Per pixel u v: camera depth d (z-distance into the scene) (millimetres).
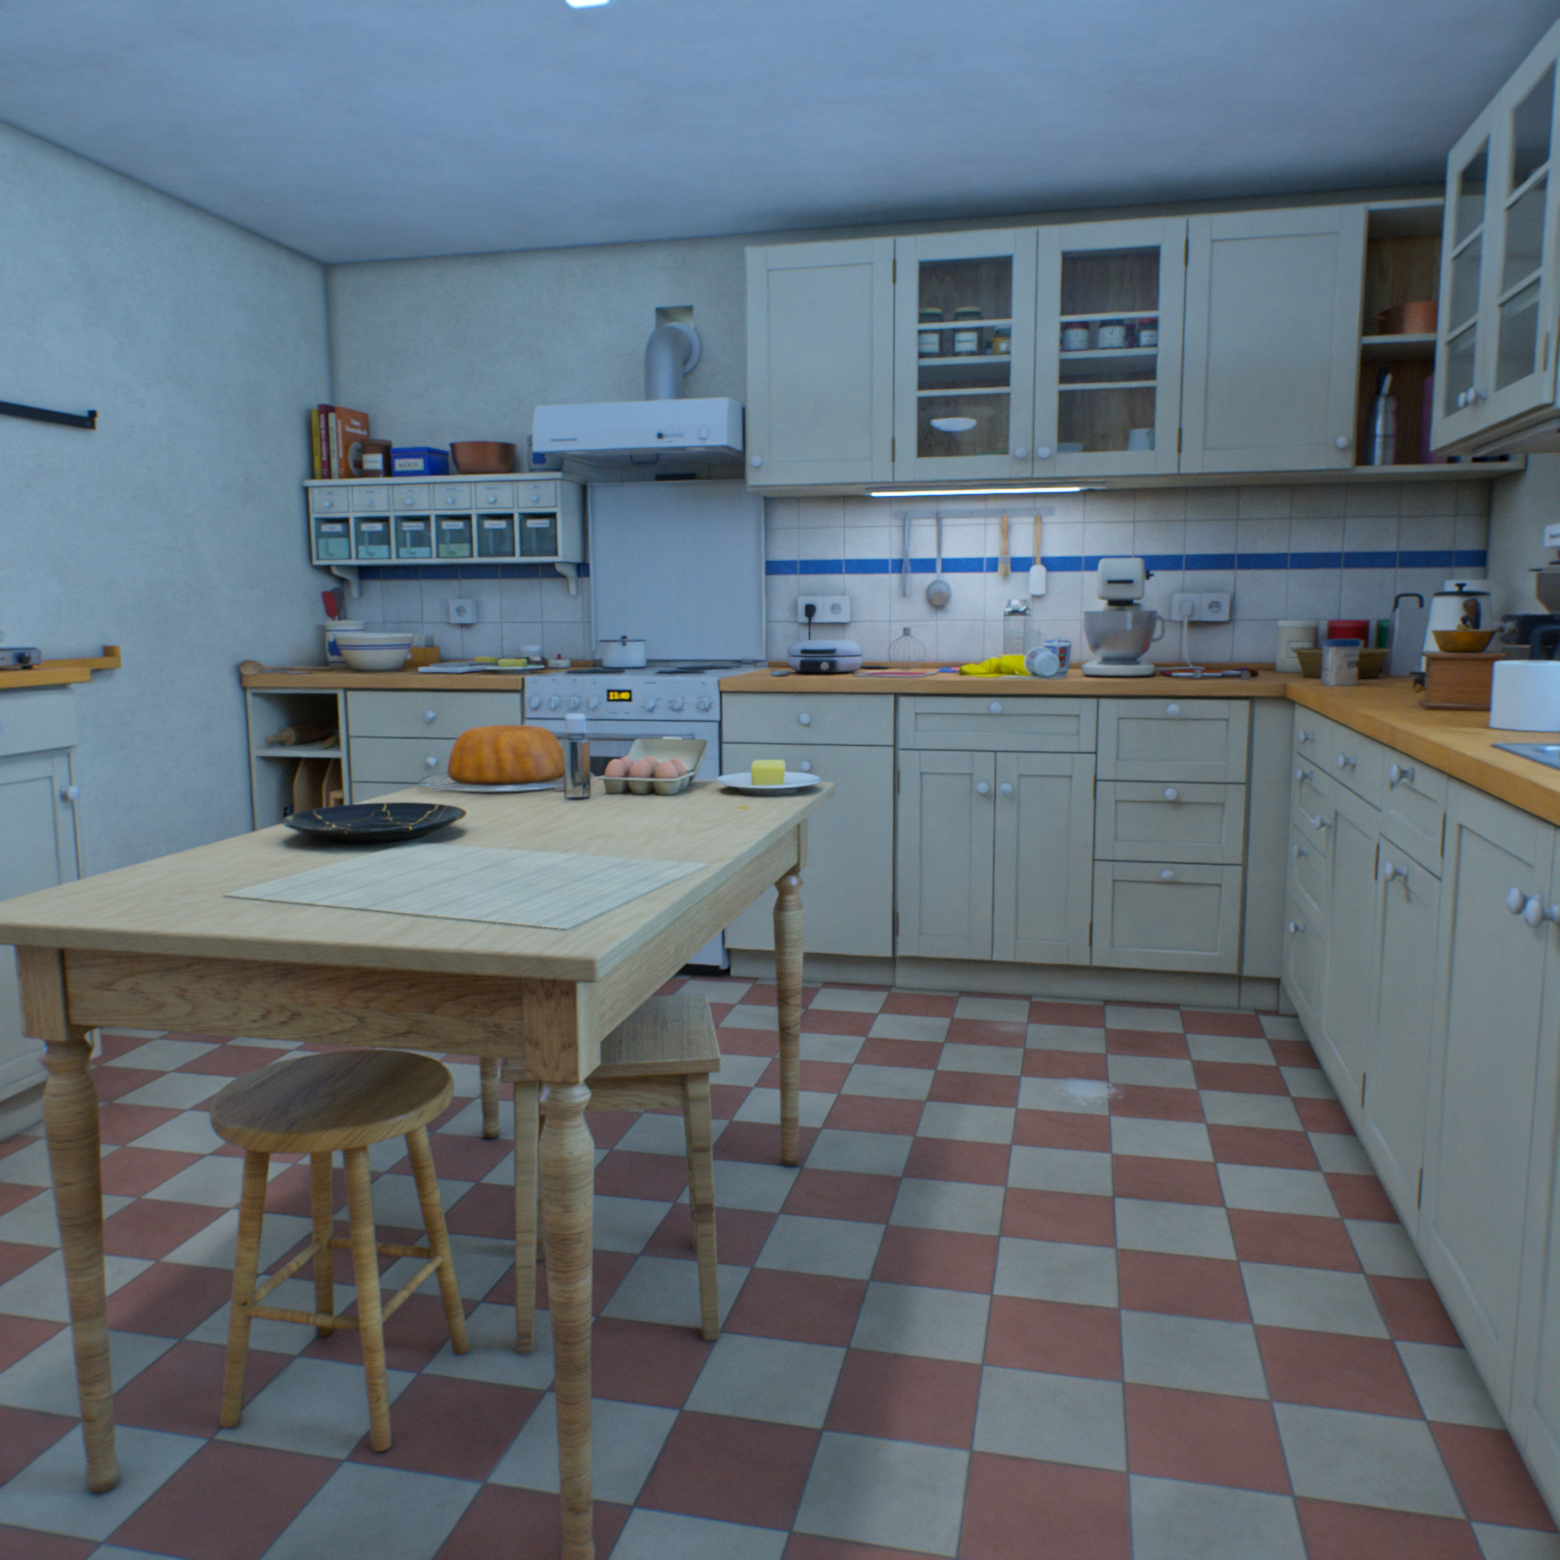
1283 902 3469
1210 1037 3327
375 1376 1714
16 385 3188
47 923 1456
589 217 3927
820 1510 1603
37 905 1544
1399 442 3768
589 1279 1451
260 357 4124
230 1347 1761
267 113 3082
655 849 1871
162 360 3688
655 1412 1799
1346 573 3849
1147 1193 2454
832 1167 2576
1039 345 3653
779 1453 1711
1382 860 2328
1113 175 3572
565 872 1702
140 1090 3011
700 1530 1570
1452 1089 1889
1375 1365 1898
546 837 1973
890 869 3682
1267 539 3886
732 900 2008
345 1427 1771
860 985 3799
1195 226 3519
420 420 4459
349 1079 1831
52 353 3297
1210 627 3957
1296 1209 2385
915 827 3649
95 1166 1590
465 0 2512
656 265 4200
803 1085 3015
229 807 4030
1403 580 3817
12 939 1464
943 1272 2170
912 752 3622
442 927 1426
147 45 2704
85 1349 1609
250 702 4081
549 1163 1411
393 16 2579
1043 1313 2043
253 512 4109
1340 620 3804
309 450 4396
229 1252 2253
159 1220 2372
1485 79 2928
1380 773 2361
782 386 3839
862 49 2747
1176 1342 1960
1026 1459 1695
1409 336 3459
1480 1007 1769
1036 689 3501
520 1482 1658
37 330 3248
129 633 3588
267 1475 1674
